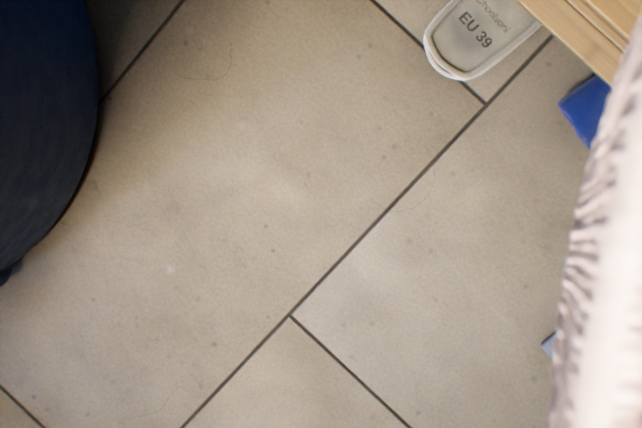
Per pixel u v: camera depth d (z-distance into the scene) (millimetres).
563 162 940
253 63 982
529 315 968
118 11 1000
